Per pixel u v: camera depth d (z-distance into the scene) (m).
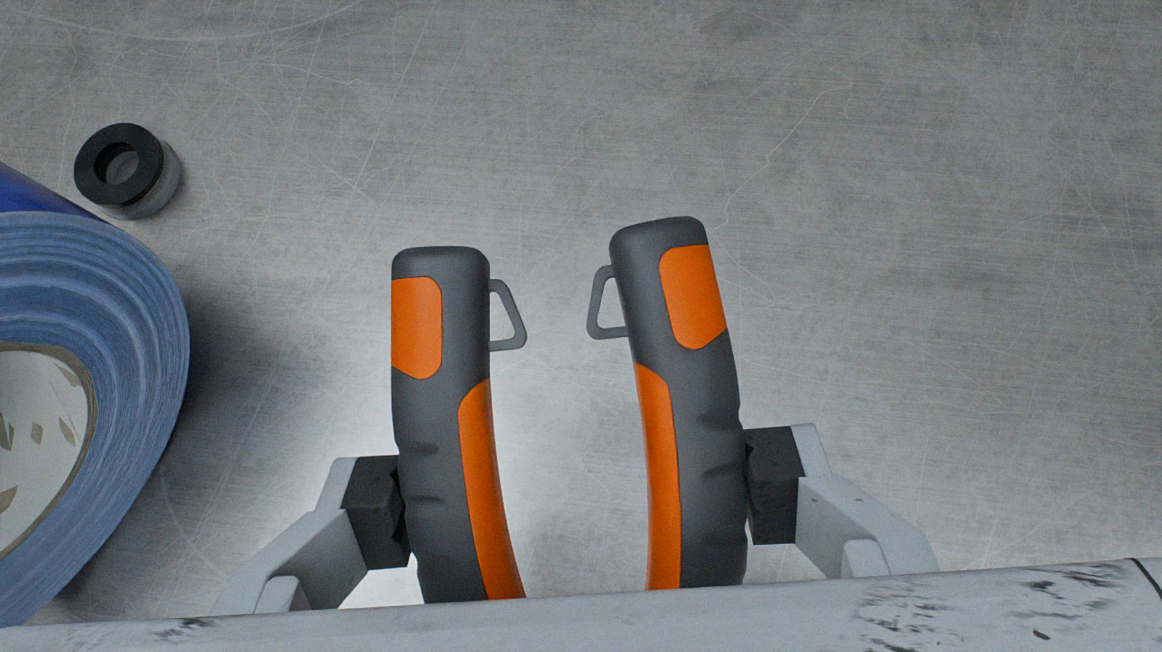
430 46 0.308
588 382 0.270
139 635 0.128
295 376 0.279
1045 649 0.109
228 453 0.274
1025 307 0.263
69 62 0.322
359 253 0.289
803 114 0.287
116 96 0.315
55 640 0.128
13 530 0.232
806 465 0.156
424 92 0.303
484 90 0.301
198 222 0.298
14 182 0.201
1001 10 0.291
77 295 0.211
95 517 0.259
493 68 0.303
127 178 0.306
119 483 0.262
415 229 0.289
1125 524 0.244
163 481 0.274
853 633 0.115
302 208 0.296
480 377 0.161
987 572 0.122
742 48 0.296
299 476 0.270
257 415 0.277
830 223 0.276
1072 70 0.283
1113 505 0.245
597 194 0.287
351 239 0.291
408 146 0.298
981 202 0.273
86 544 0.261
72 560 0.258
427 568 0.160
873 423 0.258
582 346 0.273
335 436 0.273
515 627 0.121
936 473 0.252
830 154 0.283
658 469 0.157
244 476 0.272
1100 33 0.285
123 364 0.238
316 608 0.158
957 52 0.288
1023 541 0.245
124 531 0.271
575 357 0.272
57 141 0.313
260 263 0.291
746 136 0.287
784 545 0.251
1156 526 0.243
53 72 0.321
